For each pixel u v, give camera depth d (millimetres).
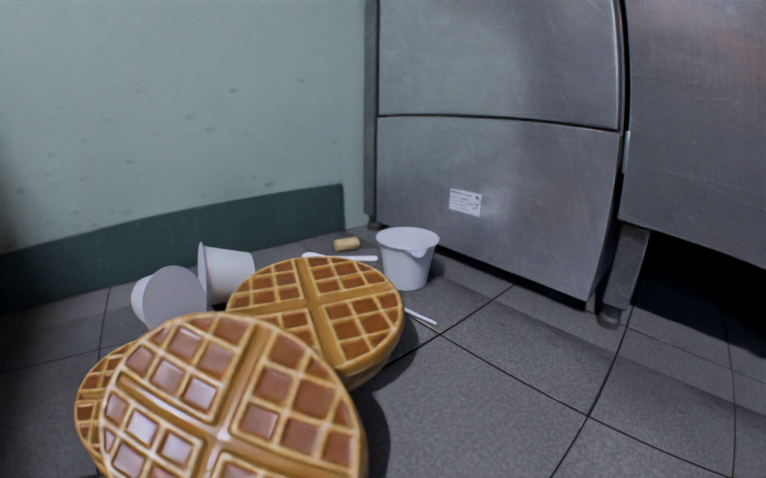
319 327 264
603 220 323
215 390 156
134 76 358
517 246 433
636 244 294
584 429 203
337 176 679
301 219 642
